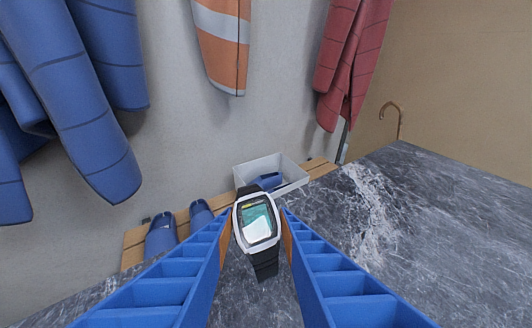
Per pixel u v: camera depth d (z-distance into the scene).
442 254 0.274
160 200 0.710
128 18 0.391
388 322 0.061
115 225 0.646
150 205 0.694
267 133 0.906
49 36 0.284
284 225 0.125
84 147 0.372
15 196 0.360
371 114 1.174
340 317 0.058
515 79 0.670
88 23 0.349
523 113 0.671
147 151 0.608
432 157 0.572
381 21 0.806
